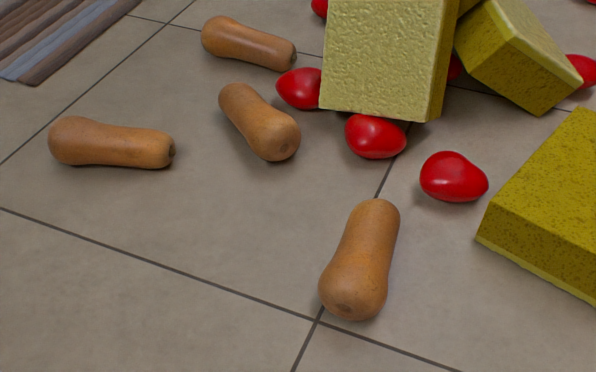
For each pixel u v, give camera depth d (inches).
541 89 24.99
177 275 20.21
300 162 24.35
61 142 22.62
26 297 19.61
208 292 19.69
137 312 19.15
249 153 24.79
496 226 19.80
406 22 22.24
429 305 19.24
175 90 28.15
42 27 32.16
